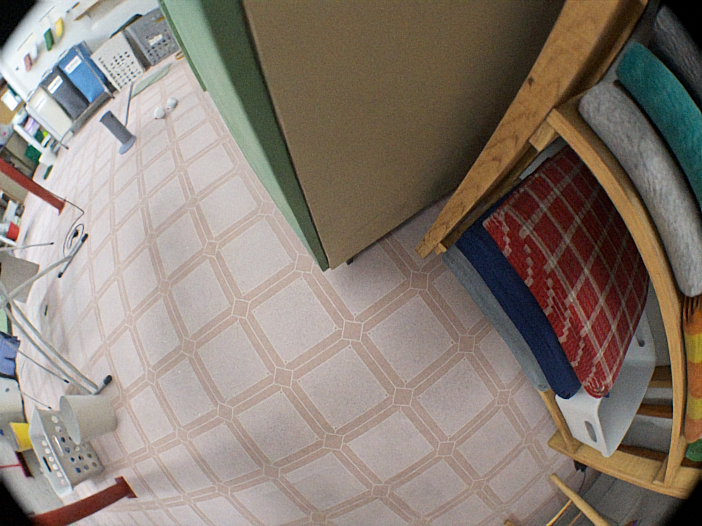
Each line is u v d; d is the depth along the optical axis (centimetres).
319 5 7.2
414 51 13.2
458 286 61.3
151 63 116.6
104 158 84.3
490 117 32.4
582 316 22.2
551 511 33.3
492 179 27.0
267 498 44.0
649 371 24.0
